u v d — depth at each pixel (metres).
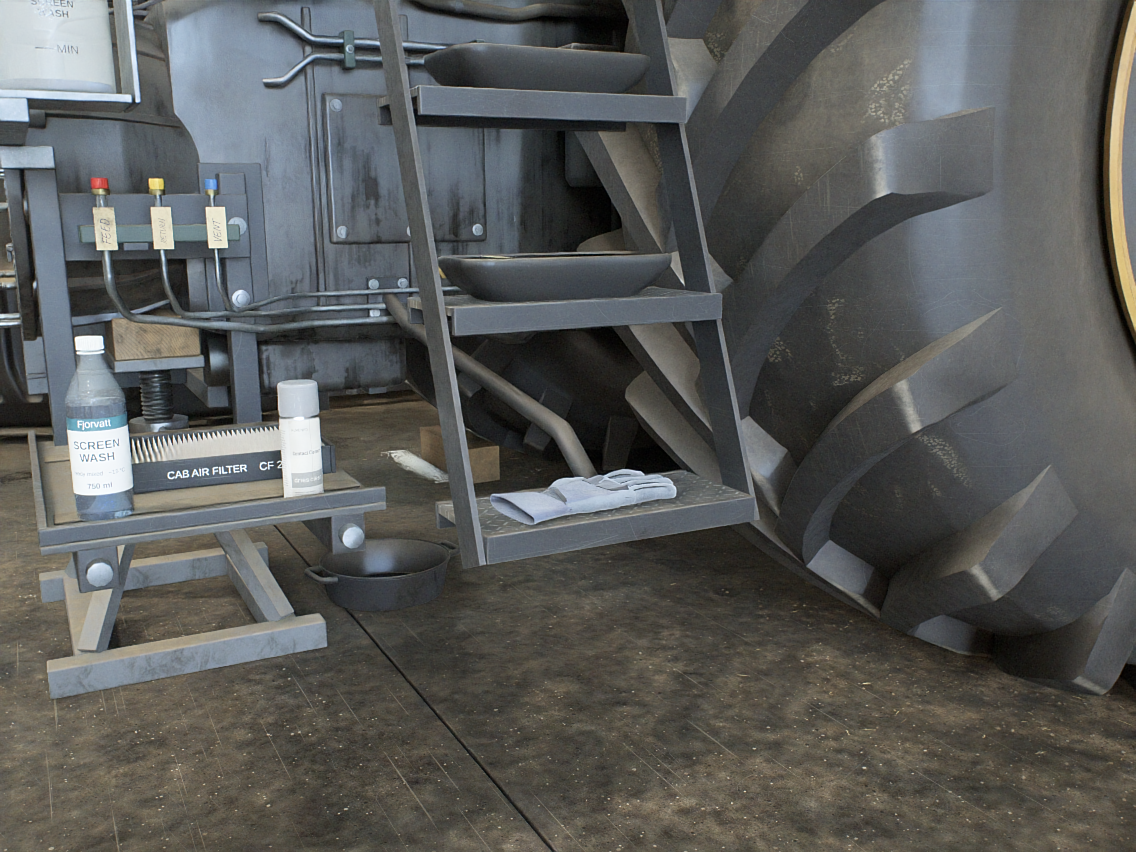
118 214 1.995
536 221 2.439
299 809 1.716
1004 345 1.502
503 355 3.442
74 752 1.911
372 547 2.818
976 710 2.029
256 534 3.189
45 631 2.467
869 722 1.984
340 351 2.466
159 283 2.218
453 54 1.382
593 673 2.202
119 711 2.064
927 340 1.499
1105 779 1.787
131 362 2.273
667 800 1.728
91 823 1.689
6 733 1.986
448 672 2.215
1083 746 1.895
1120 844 1.608
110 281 1.872
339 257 2.266
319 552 3.011
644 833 1.638
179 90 2.090
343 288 2.281
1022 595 1.730
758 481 1.859
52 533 1.375
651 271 1.427
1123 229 1.634
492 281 1.342
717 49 1.678
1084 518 1.639
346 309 2.260
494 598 2.636
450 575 2.807
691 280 1.539
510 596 2.648
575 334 3.585
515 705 2.064
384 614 2.540
